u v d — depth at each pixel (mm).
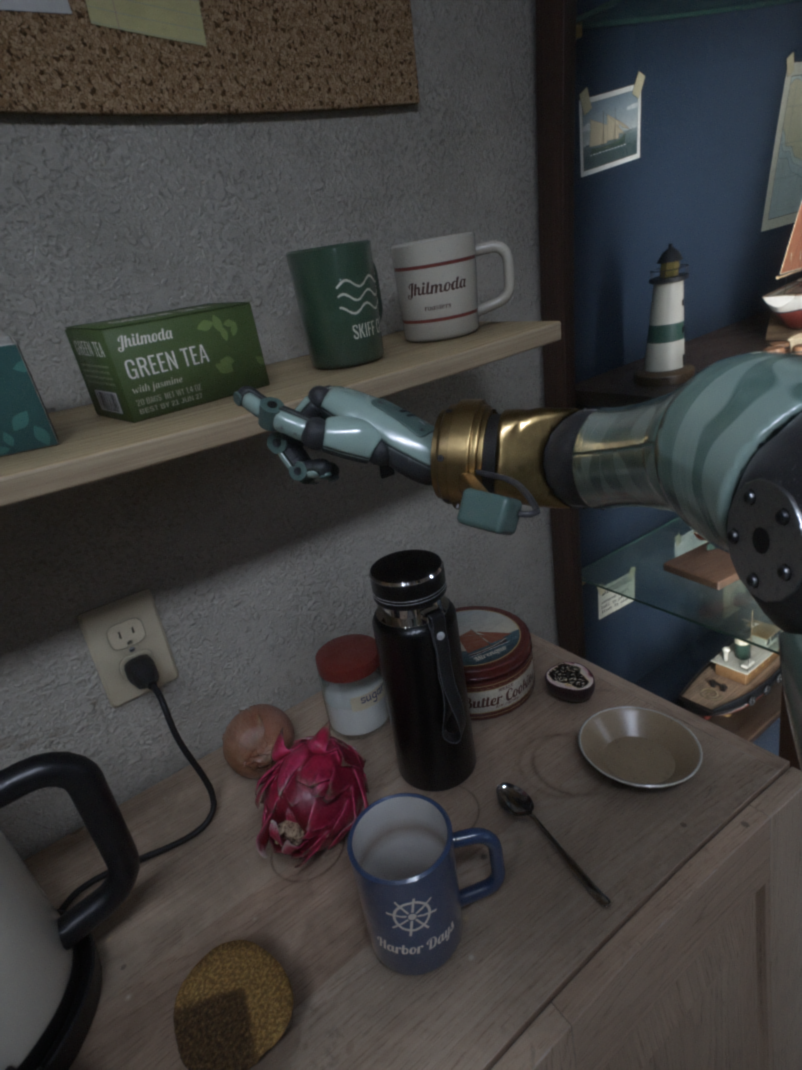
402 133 765
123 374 533
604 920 560
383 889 503
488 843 541
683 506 223
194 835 693
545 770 701
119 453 480
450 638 638
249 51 650
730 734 717
